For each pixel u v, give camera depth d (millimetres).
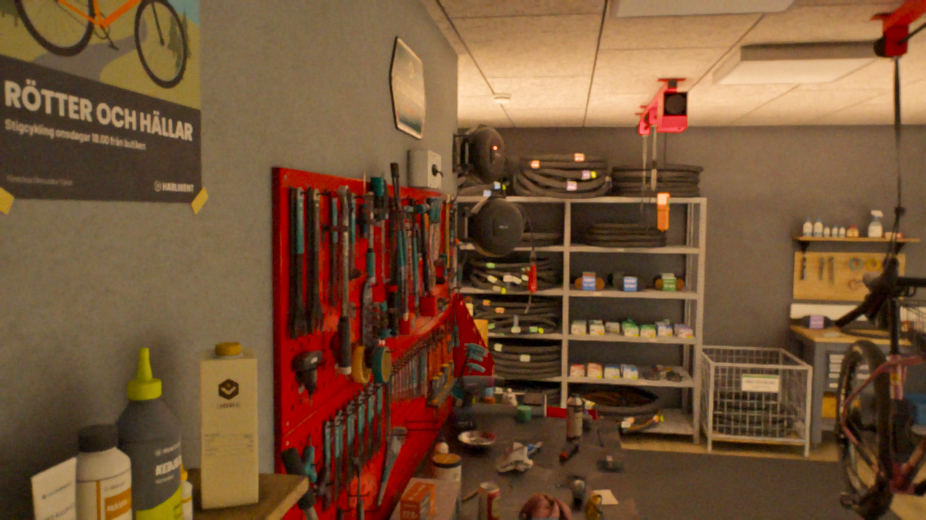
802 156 5788
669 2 2237
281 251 1260
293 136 1349
